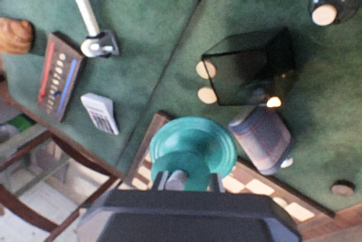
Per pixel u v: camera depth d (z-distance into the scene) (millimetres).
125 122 656
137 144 690
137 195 176
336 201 497
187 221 155
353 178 450
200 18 404
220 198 173
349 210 496
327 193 496
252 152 387
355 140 407
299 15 340
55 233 1077
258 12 361
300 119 429
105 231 147
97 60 568
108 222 155
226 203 168
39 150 3045
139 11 447
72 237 3366
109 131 693
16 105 886
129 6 450
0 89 870
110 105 627
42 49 634
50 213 3452
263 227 151
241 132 375
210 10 390
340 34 332
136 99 585
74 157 1278
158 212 161
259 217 158
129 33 484
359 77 352
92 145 807
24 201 3440
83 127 767
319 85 382
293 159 485
